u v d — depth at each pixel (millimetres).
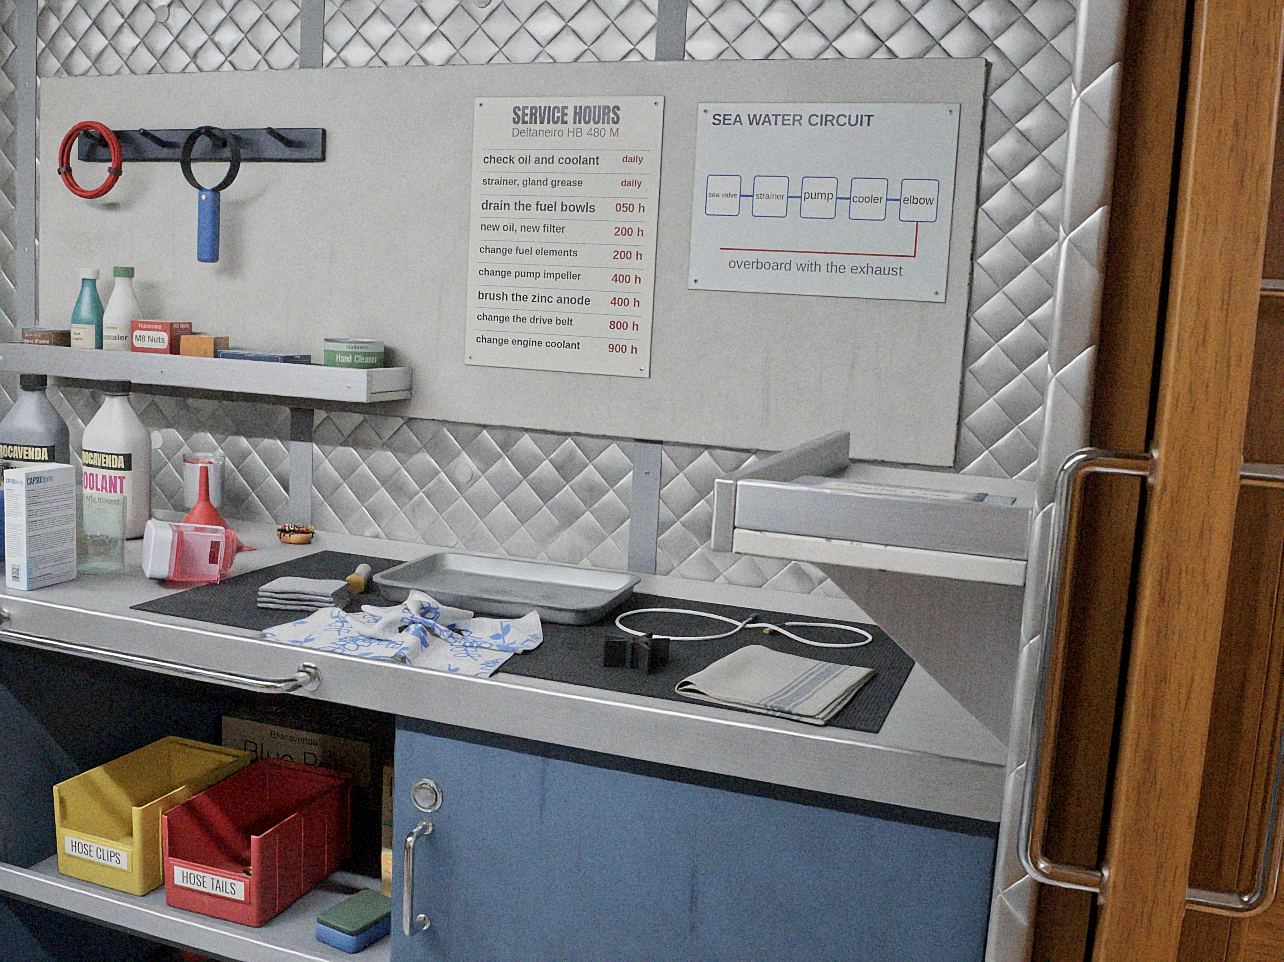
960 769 1092
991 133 1621
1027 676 663
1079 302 633
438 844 1313
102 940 1803
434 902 1323
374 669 1291
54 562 1581
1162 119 623
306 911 1590
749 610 1644
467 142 1863
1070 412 641
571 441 1874
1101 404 648
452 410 1920
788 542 729
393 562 1818
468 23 1859
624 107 1770
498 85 1836
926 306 1659
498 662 1342
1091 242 628
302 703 1975
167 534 1578
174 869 1562
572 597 1647
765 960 1199
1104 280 633
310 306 1988
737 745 1162
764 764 1155
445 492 1958
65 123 2121
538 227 1835
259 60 1991
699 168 1742
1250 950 1058
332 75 1930
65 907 1548
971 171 1620
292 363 1923
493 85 1838
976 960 1128
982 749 1159
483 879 1299
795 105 1686
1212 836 651
